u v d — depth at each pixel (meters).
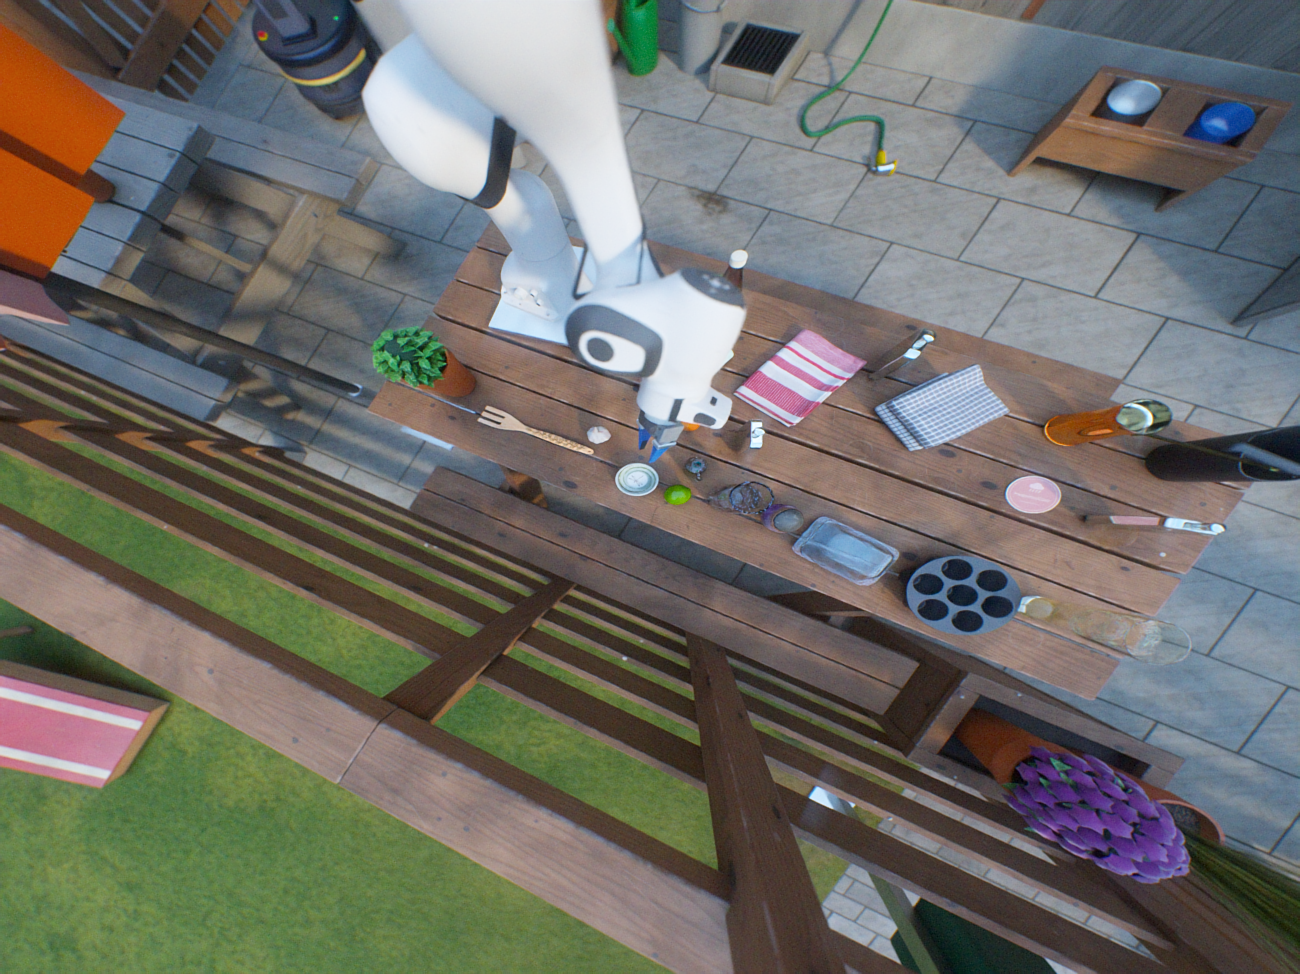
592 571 0.985
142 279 1.740
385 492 1.545
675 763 0.595
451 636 0.704
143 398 1.534
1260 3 0.987
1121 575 0.574
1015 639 0.587
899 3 1.220
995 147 1.324
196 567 1.637
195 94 1.751
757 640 0.928
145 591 0.483
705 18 1.290
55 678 1.541
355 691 0.454
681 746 0.643
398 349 0.541
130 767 1.632
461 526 1.034
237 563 0.690
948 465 0.610
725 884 0.392
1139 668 1.203
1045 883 0.655
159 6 1.476
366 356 1.584
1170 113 1.086
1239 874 0.554
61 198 0.423
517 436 0.700
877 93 1.381
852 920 1.270
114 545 1.693
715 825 0.469
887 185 1.362
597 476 0.678
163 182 0.829
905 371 0.624
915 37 1.280
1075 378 0.871
